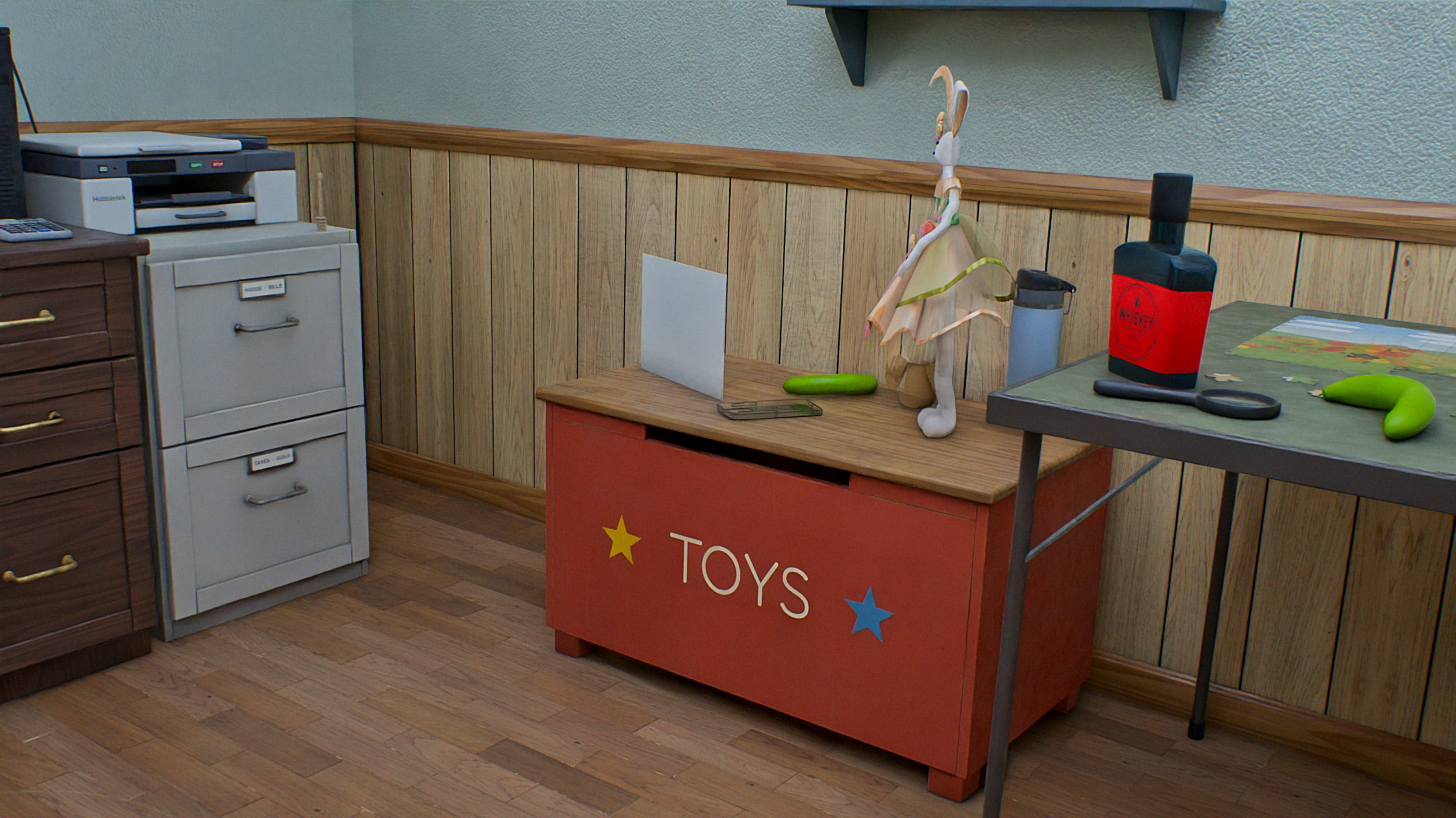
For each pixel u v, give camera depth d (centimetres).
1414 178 200.0
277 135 320.5
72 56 280.3
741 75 267.5
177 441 243.9
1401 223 201.0
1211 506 226.9
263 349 255.6
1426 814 207.0
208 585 254.9
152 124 295.8
